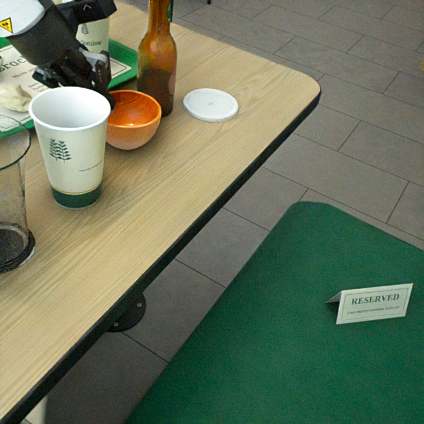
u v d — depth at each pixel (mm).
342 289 1001
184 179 742
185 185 732
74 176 628
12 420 481
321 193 1947
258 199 1881
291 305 955
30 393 491
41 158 740
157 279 1557
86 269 602
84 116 658
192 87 935
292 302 960
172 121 848
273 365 861
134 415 804
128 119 804
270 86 970
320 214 1148
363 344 918
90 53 691
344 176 2041
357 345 914
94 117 653
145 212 682
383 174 2079
